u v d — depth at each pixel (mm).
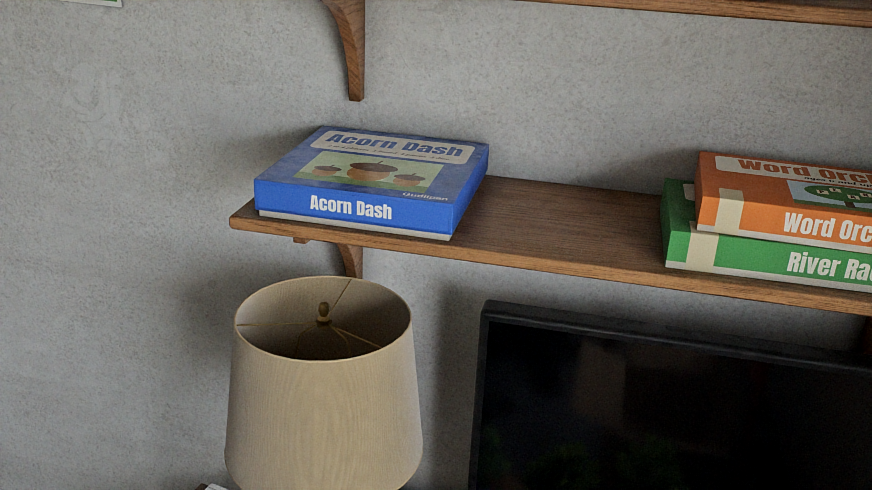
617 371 1221
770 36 1161
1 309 1670
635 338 1195
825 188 1050
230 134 1406
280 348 1353
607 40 1212
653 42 1199
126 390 1679
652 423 1241
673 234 1022
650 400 1227
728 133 1224
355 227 1108
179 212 1489
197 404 1651
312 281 1317
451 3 1241
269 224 1119
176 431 1691
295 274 1484
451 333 1459
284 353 1363
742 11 935
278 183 1104
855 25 917
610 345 1207
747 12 934
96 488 1806
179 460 1720
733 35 1172
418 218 1077
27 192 1546
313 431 1121
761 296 1005
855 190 1049
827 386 1157
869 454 1182
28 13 1404
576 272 1047
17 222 1578
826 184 1065
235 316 1187
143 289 1572
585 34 1216
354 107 1338
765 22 1156
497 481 1346
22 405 1760
